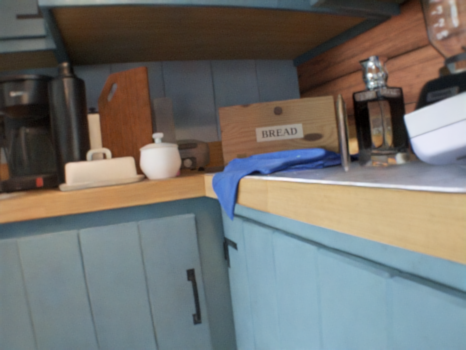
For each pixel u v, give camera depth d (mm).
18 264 664
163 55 1289
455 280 255
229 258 747
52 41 955
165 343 765
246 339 705
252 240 608
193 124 1414
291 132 1147
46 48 951
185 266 779
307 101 1139
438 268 270
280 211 438
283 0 876
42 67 1211
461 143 296
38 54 1069
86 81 1276
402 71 996
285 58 1521
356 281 345
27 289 670
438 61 871
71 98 810
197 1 802
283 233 512
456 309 233
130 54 1223
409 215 240
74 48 1072
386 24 1023
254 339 661
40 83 942
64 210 673
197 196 763
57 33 868
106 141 969
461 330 229
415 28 925
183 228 777
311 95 1495
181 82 1395
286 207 422
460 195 199
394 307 294
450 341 239
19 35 907
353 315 354
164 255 763
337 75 1330
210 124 1437
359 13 957
